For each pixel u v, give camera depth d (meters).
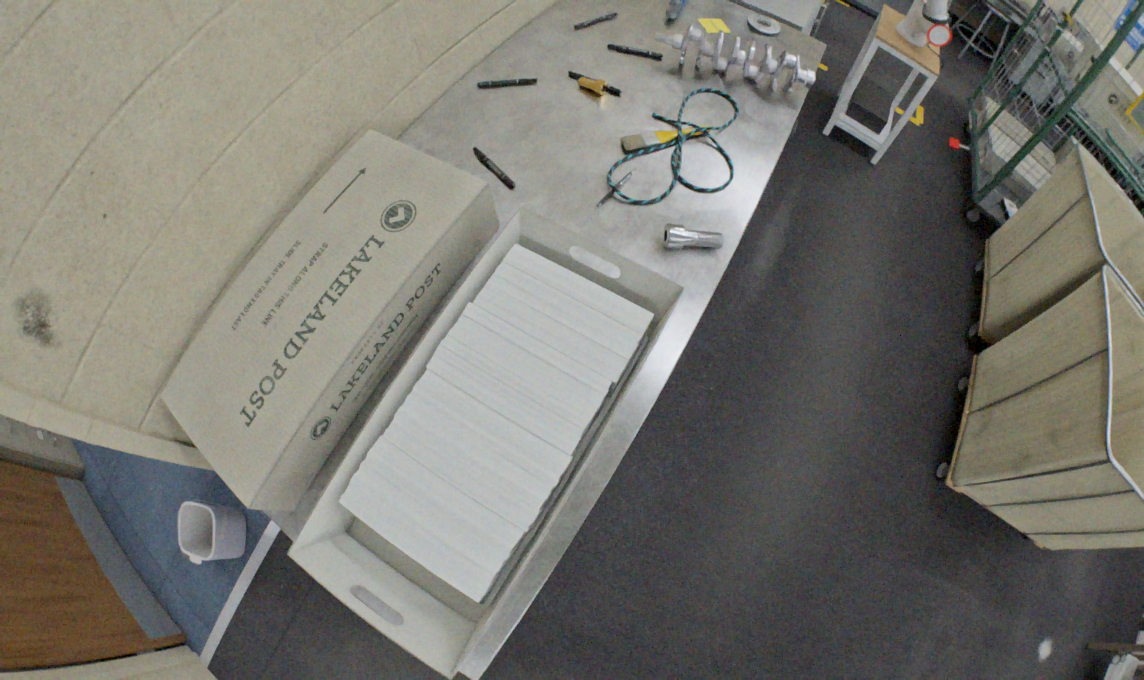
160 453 0.687
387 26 0.736
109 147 0.385
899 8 2.506
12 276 0.299
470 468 0.601
